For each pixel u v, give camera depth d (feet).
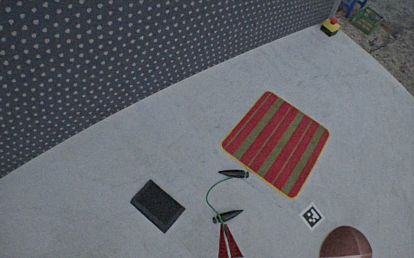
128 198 1.882
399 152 2.281
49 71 1.471
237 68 2.732
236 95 2.519
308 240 1.780
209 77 2.628
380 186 2.055
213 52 2.520
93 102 2.001
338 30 3.416
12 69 1.246
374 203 1.960
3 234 1.556
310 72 2.803
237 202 1.932
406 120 2.544
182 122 2.302
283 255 1.713
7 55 1.154
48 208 1.751
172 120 2.307
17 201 1.736
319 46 3.113
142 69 2.085
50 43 1.322
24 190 1.800
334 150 2.245
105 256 1.615
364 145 2.299
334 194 2.002
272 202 1.946
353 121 2.457
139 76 2.131
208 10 1.986
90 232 1.699
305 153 2.198
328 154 2.218
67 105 1.821
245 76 2.673
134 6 1.530
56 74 1.531
